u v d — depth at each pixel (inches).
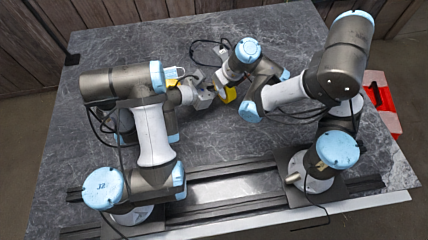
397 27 73.96
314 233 50.67
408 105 65.68
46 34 53.46
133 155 31.07
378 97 52.84
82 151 31.65
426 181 55.19
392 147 30.22
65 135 32.99
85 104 18.66
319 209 26.95
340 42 15.35
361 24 15.87
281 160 28.07
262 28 42.47
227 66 26.07
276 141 31.27
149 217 25.44
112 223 25.28
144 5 51.56
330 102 15.96
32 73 66.03
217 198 27.89
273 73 22.93
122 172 19.23
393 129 53.38
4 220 54.51
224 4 54.44
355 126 20.29
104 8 50.49
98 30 43.96
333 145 20.29
